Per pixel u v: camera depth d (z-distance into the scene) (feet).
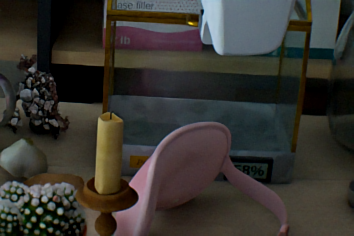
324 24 3.399
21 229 1.884
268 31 1.421
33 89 3.004
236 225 2.434
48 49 3.427
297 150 2.952
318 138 3.056
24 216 1.854
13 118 3.021
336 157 2.897
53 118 2.959
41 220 1.838
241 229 2.411
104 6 3.426
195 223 2.443
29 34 3.634
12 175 2.705
